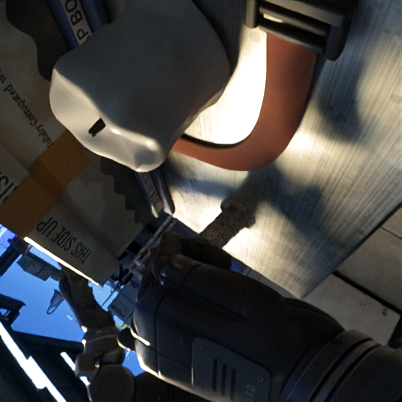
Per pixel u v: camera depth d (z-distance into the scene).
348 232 0.239
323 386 0.114
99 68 0.137
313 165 0.204
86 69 0.136
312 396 0.114
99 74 0.136
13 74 0.193
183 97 0.158
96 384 0.443
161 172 0.385
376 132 0.153
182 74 0.154
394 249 1.827
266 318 0.142
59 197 0.283
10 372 3.581
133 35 0.146
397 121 0.140
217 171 0.295
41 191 0.258
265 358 0.134
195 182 0.349
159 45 0.147
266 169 0.242
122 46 0.143
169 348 0.164
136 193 0.402
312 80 0.153
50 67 0.213
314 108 0.166
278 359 0.132
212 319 0.153
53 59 0.212
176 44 0.151
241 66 0.175
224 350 0.144
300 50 0.134
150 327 0.169
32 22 0.184
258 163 0.234
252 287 0.153
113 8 0.199
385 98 0.135
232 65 0.178
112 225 0.393
